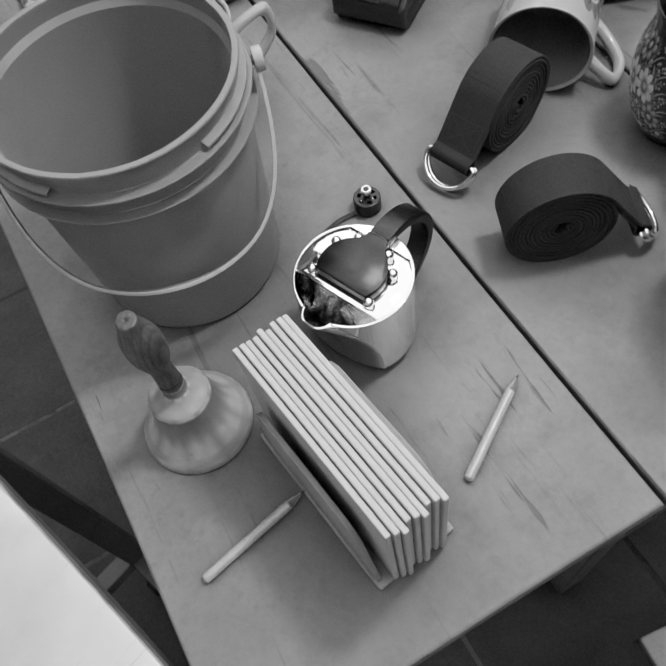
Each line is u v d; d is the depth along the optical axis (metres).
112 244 0.490
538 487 0.513
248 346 0.456
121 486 0.547
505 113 0.609
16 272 1.585
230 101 0.457
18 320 1.526
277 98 0.714
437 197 0.638
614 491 0.506
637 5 0.717
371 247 0.513
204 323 0.599
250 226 0.544
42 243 0.662
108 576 1.056
